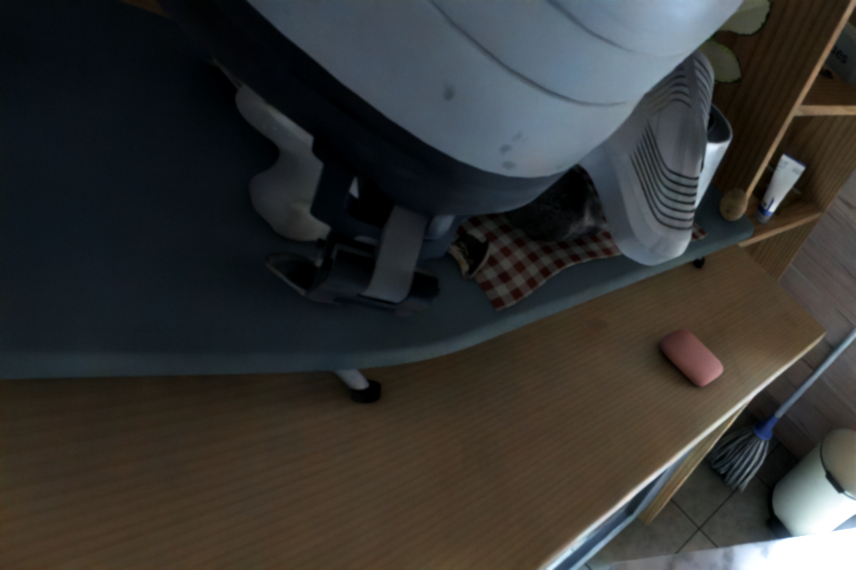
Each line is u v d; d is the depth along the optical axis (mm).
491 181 165
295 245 429
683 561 543
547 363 569
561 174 181
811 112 880
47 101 437
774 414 1572
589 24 105
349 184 202
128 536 379
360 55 129
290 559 385
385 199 184
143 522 383
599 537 1043
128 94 460
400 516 417
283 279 400
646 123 181
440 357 509
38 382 413
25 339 353
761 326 820
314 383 449
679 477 1294
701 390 666
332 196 205
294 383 445
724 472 1724
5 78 438
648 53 116
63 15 481
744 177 897
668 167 185
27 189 399
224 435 414
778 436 1940
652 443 578
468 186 168
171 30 510
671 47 116
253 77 159
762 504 1728
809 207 1382
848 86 1085
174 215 414
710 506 1617
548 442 515
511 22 108
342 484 415
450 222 199
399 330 420
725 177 916
